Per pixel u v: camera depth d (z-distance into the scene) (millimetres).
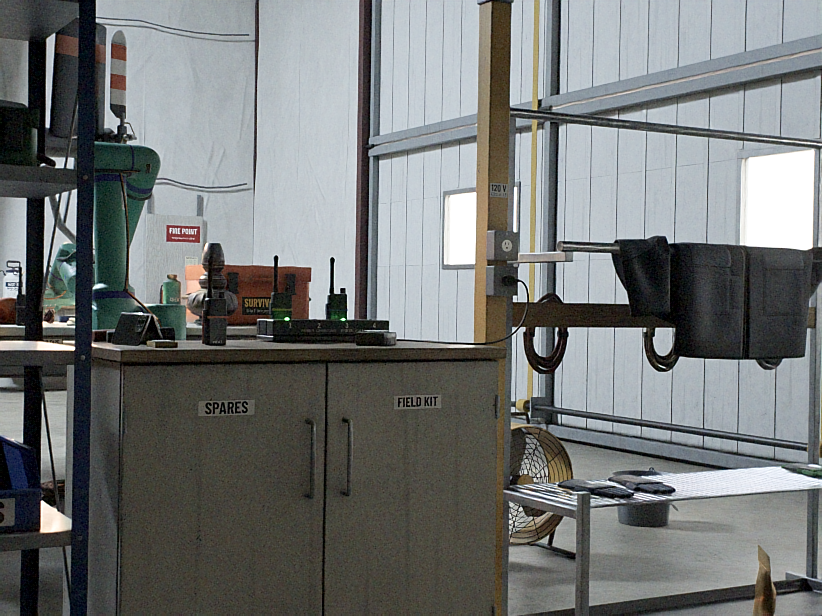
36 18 2894
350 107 12429
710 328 3838
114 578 2822
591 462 8018
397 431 3140
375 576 3115
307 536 3020
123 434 2791
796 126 7311
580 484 3793
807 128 7238
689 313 3789
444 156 10818
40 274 3173
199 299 5009
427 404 3182
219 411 2902
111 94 8287
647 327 4154
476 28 10387
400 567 3150
